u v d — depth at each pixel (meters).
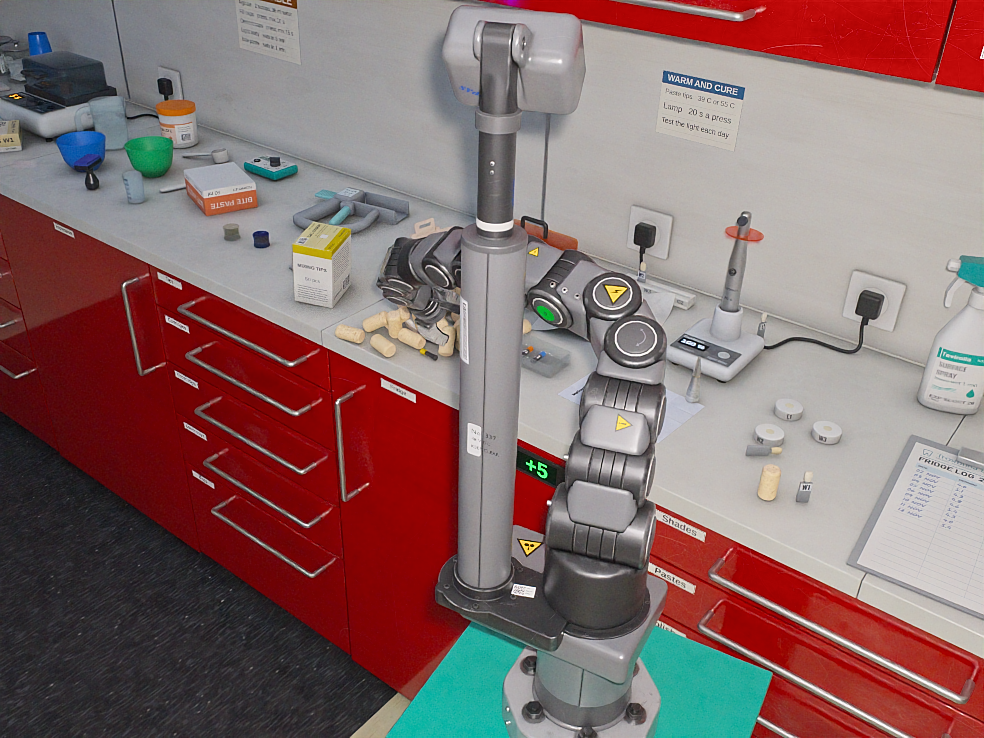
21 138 2.284
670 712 1.031
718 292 1.689
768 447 1.285
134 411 2.147
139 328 1.970
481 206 0.715
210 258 1.775
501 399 0.790
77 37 2.638
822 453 1.302
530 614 0.891
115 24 2.500
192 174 1.992
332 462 1.718
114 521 2.478
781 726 1.285
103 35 2.555
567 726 0.954
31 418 2.566
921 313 1.477
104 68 2.617
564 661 0.913
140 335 1.980
